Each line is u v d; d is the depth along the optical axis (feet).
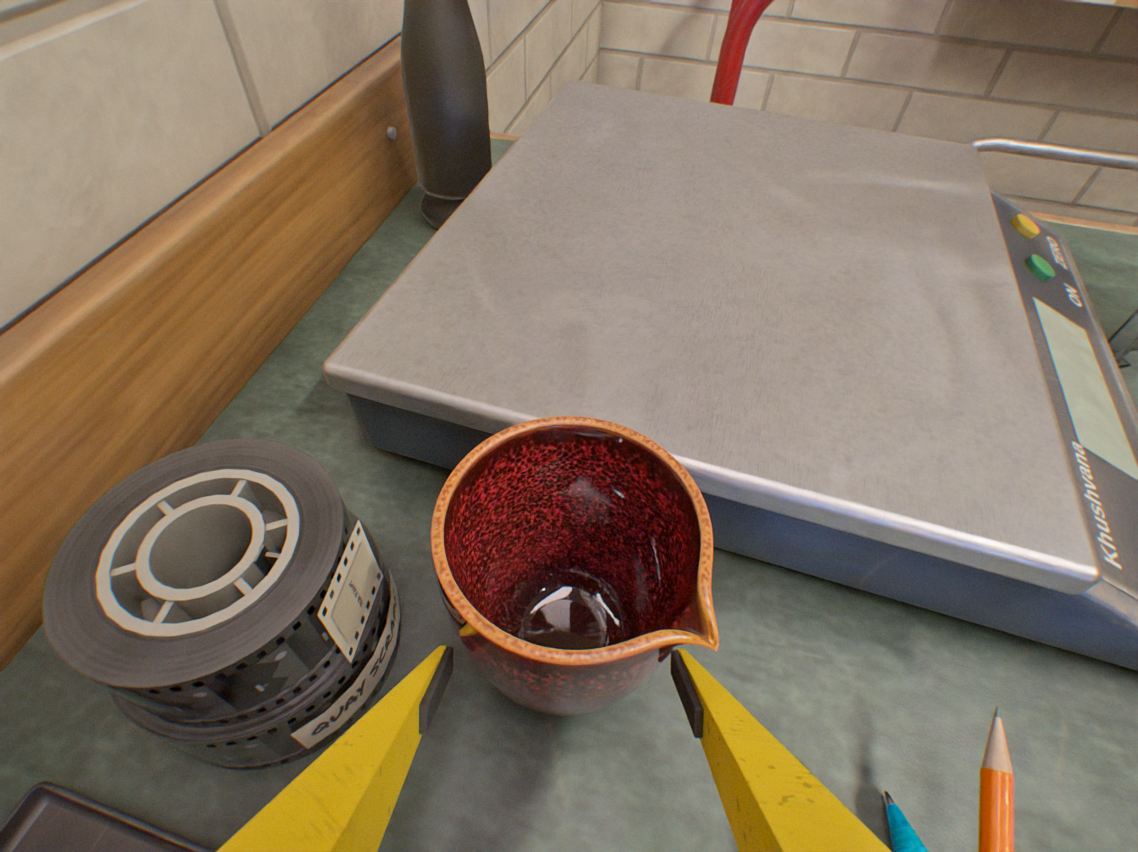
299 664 0.527
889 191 1.047
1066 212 3.483
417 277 0.836
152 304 0.765
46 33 0.636
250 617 0.487
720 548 0.803
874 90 3.269
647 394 0.704
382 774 0.360
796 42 3.194
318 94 1.091
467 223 0.931
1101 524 0.693
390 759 0.377
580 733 0.648
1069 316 1.003
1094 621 0.644
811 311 0.818
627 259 0.883
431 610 0.732
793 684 0.690
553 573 0.727
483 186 1.007
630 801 0.609
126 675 0.454
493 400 0.689
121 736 0.630
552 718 0.657
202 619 0.484
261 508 0.609
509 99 2.109
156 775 0.609
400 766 0.400
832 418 0.690
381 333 0.757
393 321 0.773
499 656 0.447
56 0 0.639
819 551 0.705
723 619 0.738
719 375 0.729
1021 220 1.128
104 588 0.498
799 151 1.137
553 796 0.609
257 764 0.599
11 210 0.638
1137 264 1.293
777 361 0.750
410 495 0.840
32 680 0.663
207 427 0.906
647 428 0.669
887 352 0.768
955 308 0.834
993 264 0.909
